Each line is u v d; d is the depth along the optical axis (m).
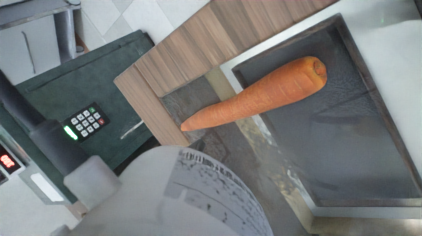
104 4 1.627
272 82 0.193
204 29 0.227
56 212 1.407
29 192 1.352
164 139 0.356
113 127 1.229
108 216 0.061
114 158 1.200
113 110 1.250
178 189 0.075
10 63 1.533
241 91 0.228
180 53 0.257
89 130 1.140
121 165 1.400
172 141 0.348
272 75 0.195
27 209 1.329
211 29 0.224
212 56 0.238
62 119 1.093
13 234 1.270
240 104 0.222
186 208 0.069
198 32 0.232
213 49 0.234
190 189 0.077
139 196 0.069
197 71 0.258
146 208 0.065
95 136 1.165
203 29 0.228
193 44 0.242
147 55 0.283
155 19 1.478
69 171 0.071
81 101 1.162
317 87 0.177
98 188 0.071
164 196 0.071
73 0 1.696
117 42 1.359
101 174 0.073
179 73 0.272
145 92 0.321
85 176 0.070
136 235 0.051
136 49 1.421
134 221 0.056
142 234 0.051
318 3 0.171
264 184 0.297
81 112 1.141
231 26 0.212
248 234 0.077
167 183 0.076
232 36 0.217
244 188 0.097
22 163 1.095
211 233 0.066
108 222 0.057
